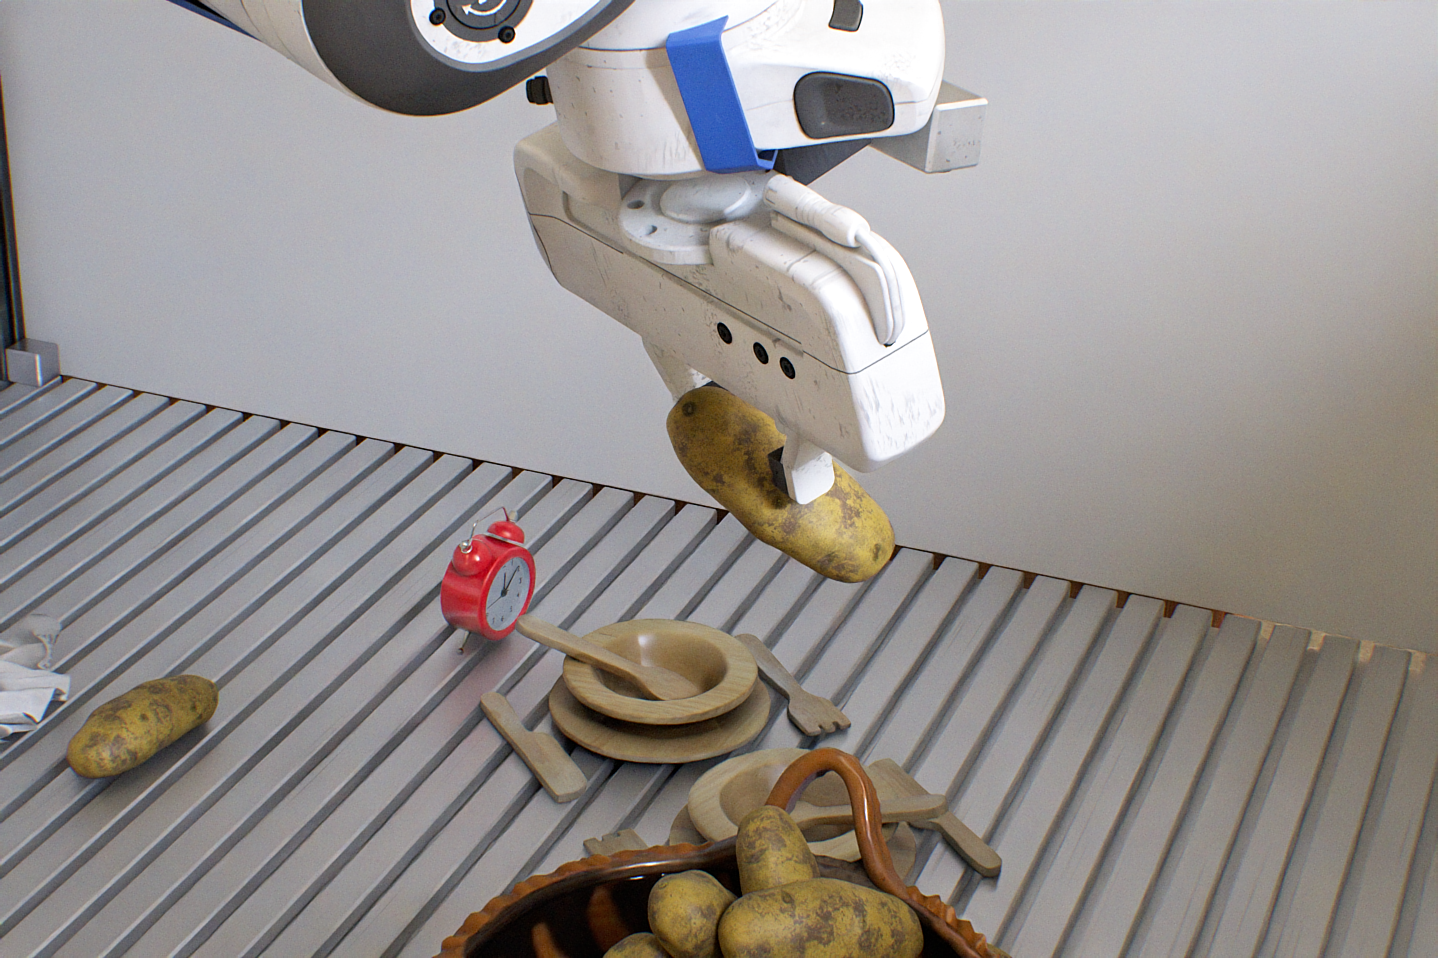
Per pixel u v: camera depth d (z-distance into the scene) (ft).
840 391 2.696
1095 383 5.290
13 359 6.230
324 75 2.433
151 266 6.079
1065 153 5.115
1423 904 4.437
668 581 5.429
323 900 4.335
